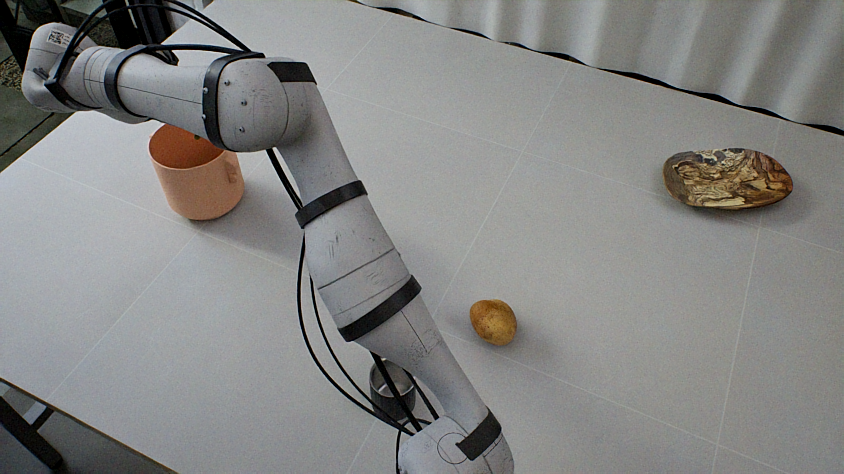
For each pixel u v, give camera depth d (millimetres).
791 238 1281
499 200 1341
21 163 1403
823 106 1456
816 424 1039
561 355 1115
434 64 1630
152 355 1112
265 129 639
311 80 688
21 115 2737
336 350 1119
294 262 1238
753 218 1313
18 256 1244
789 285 1210
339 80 1588
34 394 1066
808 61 1402
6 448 1839
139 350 1118
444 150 1434
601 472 990
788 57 1424
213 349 1120
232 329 1145
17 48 2659
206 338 1133
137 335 1136
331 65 1626
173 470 990
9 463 1812
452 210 1323
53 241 1268
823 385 1082
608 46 1574
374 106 1527
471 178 1380
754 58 1448
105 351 1116
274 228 1291
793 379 1089
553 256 1250
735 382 1085
